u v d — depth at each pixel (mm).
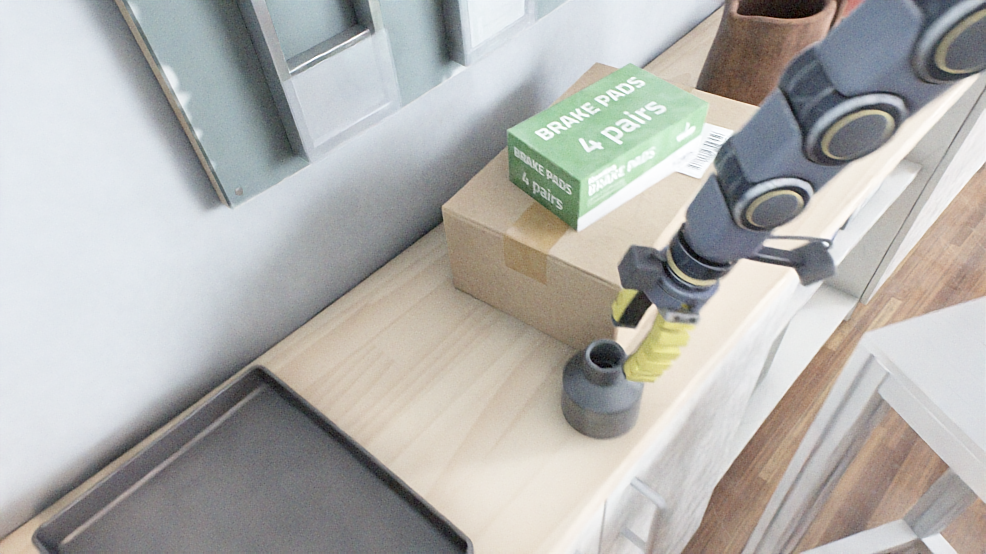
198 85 498
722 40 765
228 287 627
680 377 649
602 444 607
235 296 638
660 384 645
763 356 933
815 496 953
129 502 596
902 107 350
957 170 1592
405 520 567
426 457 608
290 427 632
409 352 687
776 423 1614
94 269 529
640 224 621
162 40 467
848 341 1757
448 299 732
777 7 801
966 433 647
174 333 610
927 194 1475
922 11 326
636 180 630
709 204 427
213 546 565
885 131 357
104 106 479
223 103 518
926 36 322
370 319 719
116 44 467
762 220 403
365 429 631
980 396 670
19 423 551
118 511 591
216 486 599
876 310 1817
